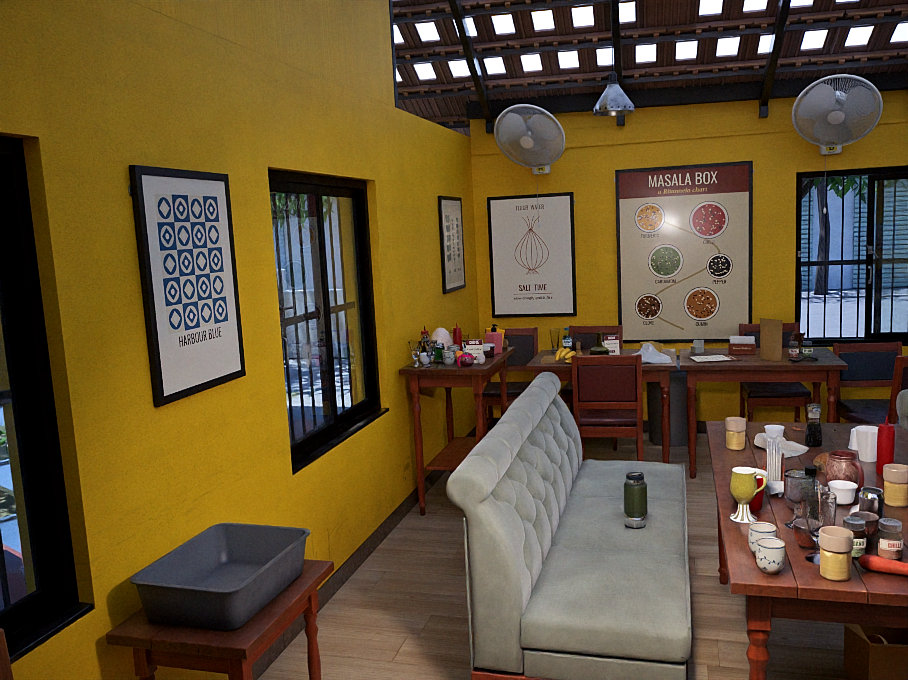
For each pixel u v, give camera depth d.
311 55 3.574
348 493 3.923
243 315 2.988
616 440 5.857
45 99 2.057
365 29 4.207
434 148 5.397
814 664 2.963
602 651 2.543
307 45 3.536
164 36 2.541
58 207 2.096
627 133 6.027
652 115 5.960
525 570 2.688
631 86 5.851
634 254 6.124
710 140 5.877
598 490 3.777
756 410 6.072
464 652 3.172
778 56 5.188
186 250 2.608
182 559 2.441
